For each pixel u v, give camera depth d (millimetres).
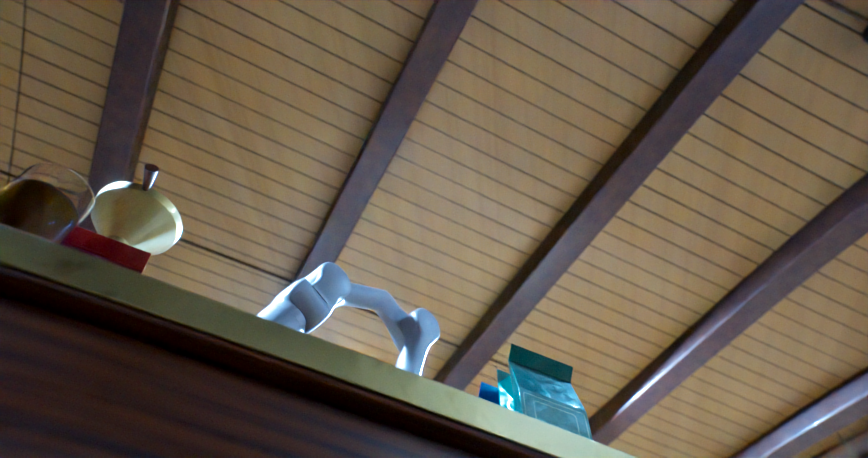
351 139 2616
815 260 2760
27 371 380
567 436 533
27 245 421
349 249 2974
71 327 414
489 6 2270
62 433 363
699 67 2269
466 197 2770
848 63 2361
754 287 2907
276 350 452
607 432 3546
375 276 3071
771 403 3524
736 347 3274
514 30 2319
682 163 2631
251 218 2883
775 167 2628
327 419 455
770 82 2408
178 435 393
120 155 2564
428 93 2480
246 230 2927
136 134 2510
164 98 2537
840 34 2299
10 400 364
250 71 2453
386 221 2866
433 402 487
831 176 2645
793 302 3071
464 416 492
